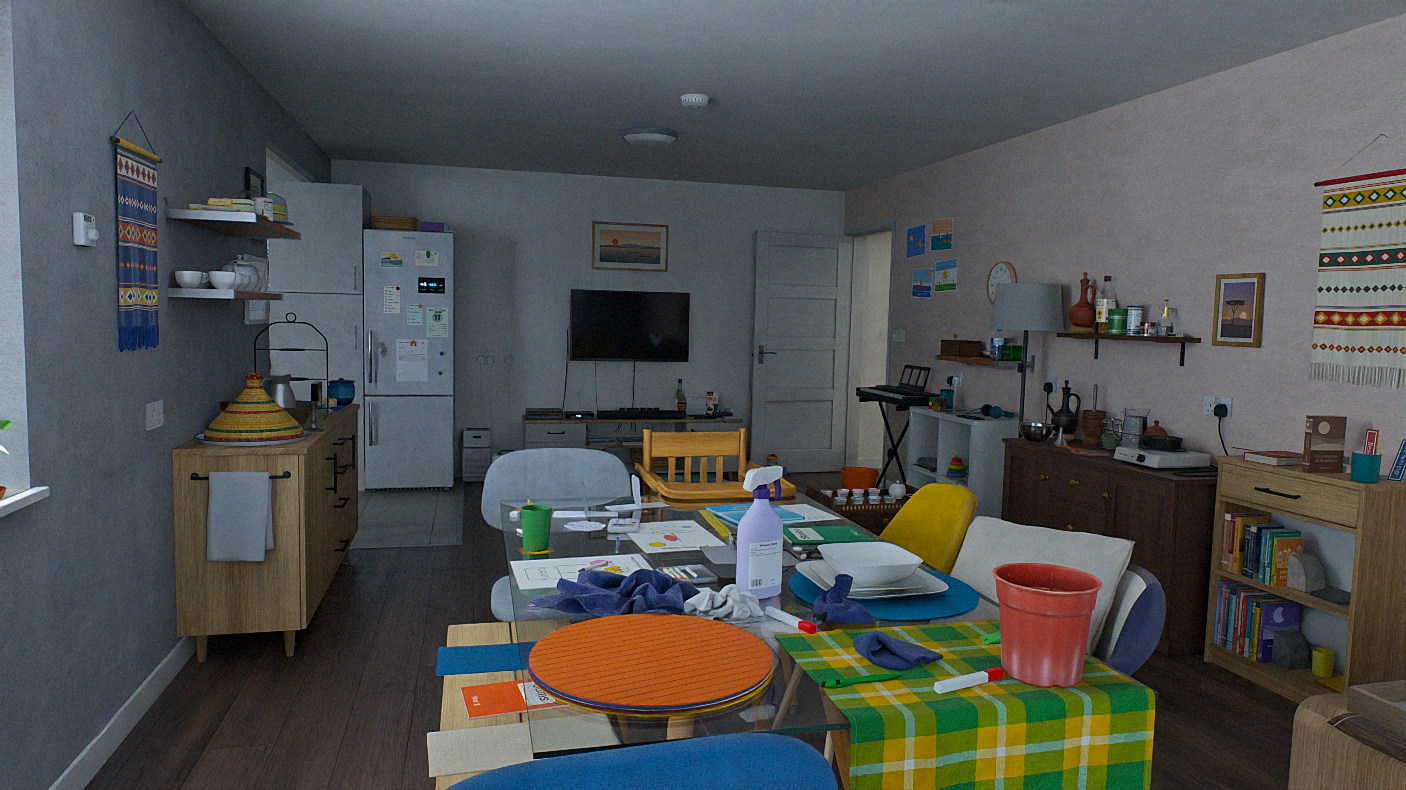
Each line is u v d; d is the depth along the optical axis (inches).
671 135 210.28
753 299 300.03
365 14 133.03
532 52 150.41
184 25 130.32
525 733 72.88
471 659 88.05
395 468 251.23
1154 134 166.44
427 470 253.43
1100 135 180.78
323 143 239.35
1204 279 154.97
